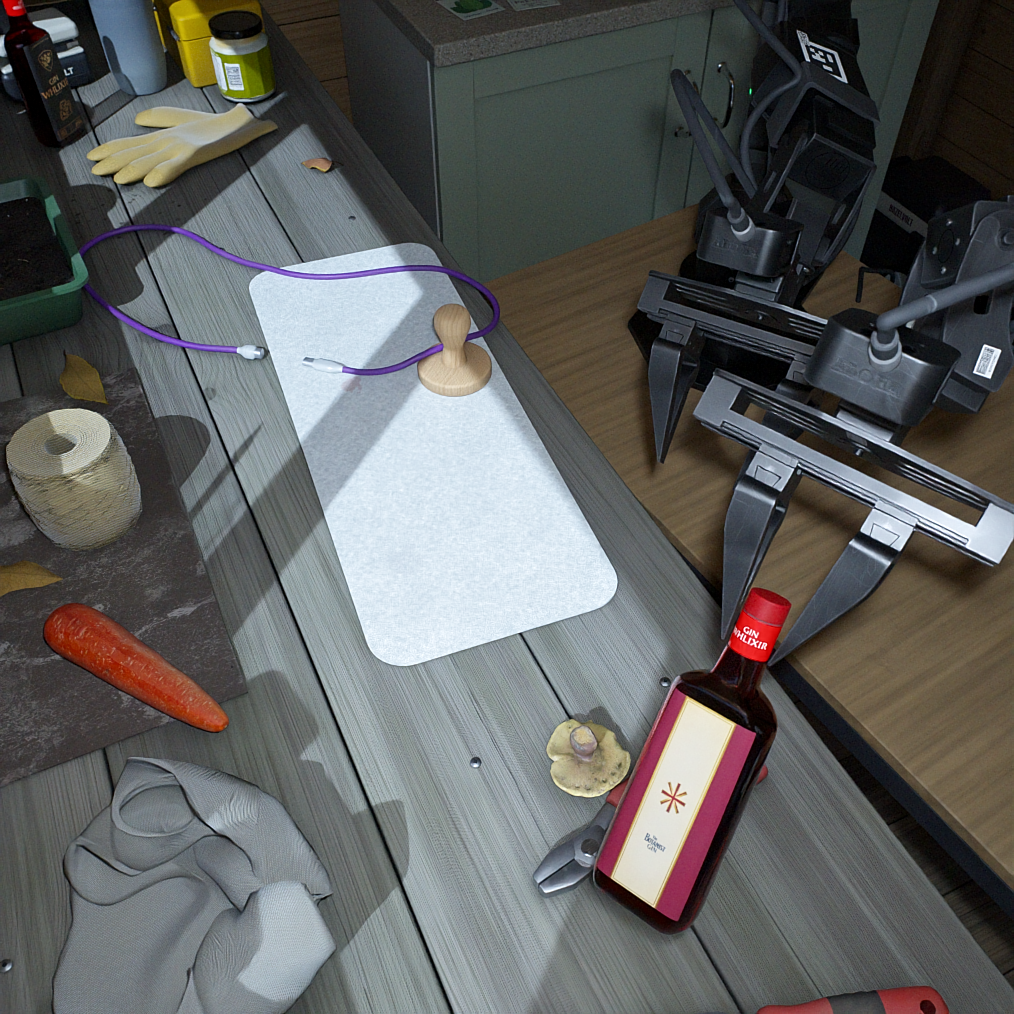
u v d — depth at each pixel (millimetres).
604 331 1163
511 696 725
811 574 922
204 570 800
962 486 439
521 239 1845
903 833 1597
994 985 595
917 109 2731
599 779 664
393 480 867
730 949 608
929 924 618
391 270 1069
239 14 1295
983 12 2597
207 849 625
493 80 1600
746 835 655
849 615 891
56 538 799
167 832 592
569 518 837
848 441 476
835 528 959
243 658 747
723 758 481
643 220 1941
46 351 988
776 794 674
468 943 610
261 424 918
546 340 1152
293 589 791
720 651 751
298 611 776
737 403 496
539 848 649
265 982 537
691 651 751
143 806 646
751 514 473
